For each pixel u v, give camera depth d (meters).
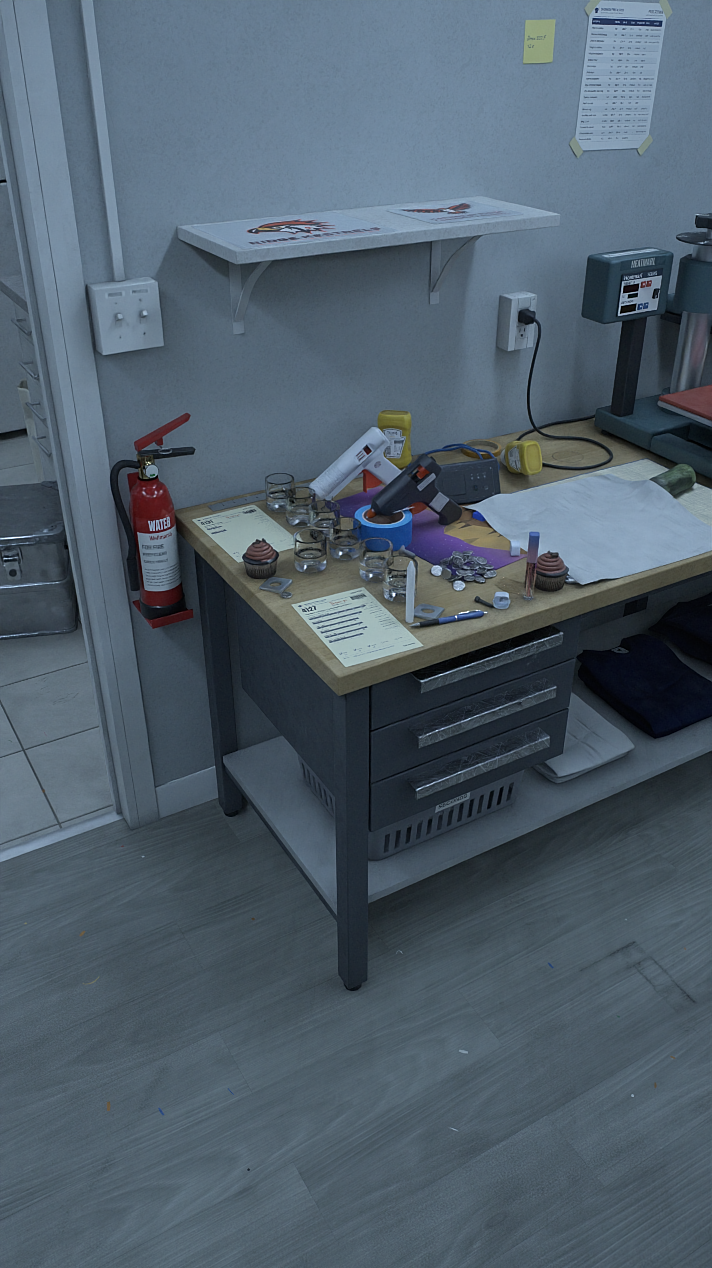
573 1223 1.631
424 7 1.868
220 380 2.008
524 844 2.374
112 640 2.144
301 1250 1.596
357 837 1.797
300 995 2.012
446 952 2.103
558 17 2.015
